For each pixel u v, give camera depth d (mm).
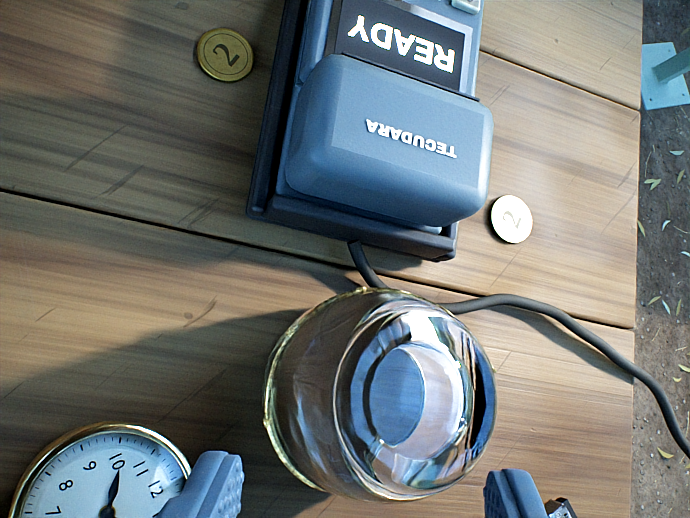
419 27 257
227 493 144
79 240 230
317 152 208
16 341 216
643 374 314
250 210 240
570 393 302
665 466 1496
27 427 213
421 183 221
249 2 274
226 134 259
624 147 346
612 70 353
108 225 234
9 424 211
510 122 318
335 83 214
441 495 267
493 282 297
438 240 254
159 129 248
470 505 271
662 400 322
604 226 330
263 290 253
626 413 313
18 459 210
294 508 242
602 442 304
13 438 211
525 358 296
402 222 260
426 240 252
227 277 248
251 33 271
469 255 294
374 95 218
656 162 1673
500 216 302
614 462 305
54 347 220
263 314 251
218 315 244
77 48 242
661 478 1484
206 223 249
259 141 256
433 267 285
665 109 1725
